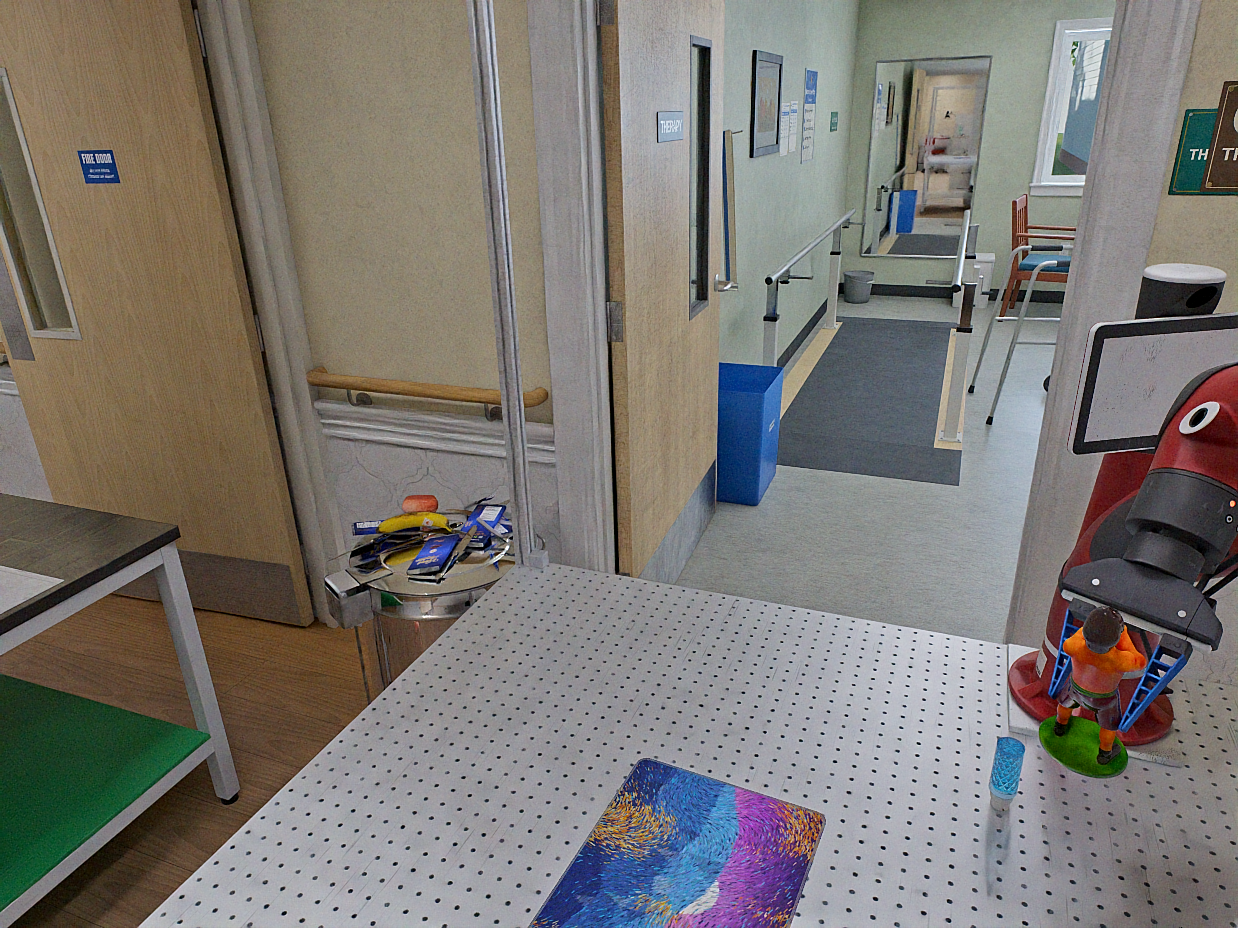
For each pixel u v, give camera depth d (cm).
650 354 250.6
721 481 369.8
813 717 121.0
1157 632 72.7
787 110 485.2
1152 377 99.5
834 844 100.0
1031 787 107.4
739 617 145.4
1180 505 72.6
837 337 620.6
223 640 284.5
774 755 114.1
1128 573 74.5
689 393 299.0
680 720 121.2
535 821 104.6
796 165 529.4
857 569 316.1
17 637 158.5
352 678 263.0
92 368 272.7
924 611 288.6
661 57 231.2
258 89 224.0
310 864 99.5
